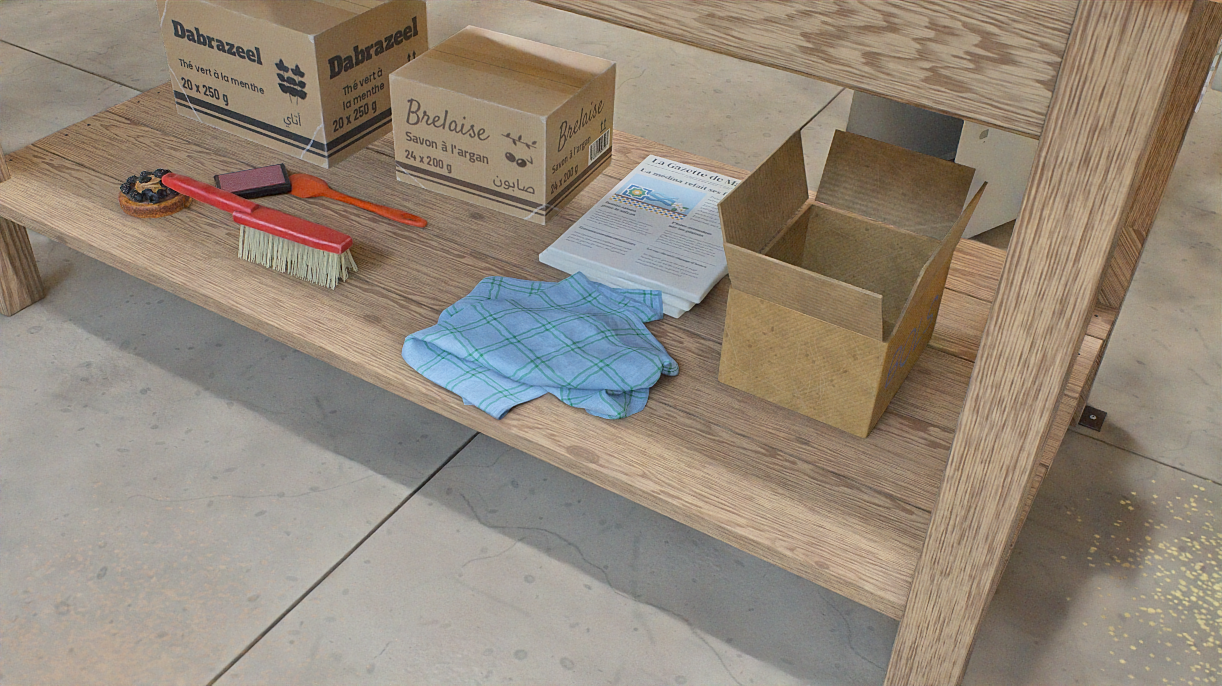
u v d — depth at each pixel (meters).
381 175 1.687
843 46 0.844
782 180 1.346
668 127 2.281
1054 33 0.764
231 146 1.736
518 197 1.592
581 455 1.239
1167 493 1.522
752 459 1.245
